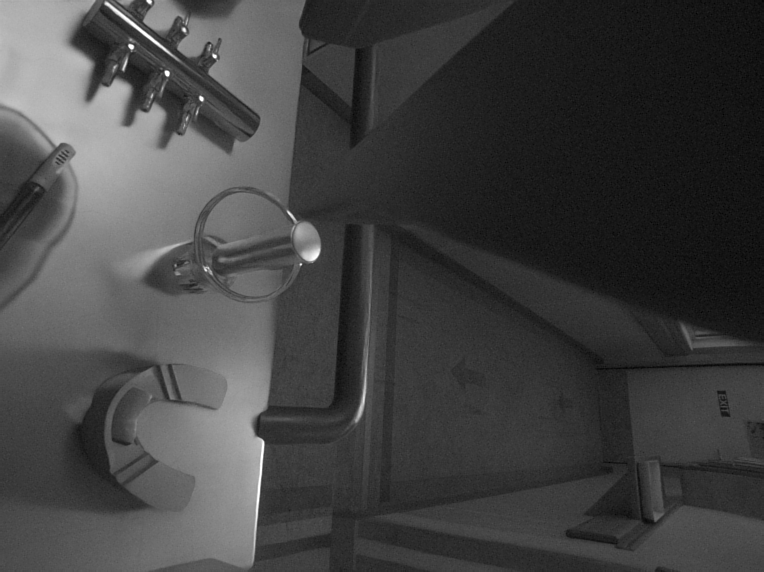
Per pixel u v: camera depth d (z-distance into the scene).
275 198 0.198
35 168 0.197
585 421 4.592
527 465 3.208
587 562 1.183
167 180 0.248
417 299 2.344
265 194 0.198
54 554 0.185
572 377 4.431
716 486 2.440
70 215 0.206
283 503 1.493
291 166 0.326
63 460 0.191
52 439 0.189
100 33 0.216
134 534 0.209
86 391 0.202
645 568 1.173
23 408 0.183
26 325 0.187
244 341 0.273
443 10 0.081
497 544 1.337
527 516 1.862
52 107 0.206
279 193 0.312
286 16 0.343
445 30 1.565
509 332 3.293
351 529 1.600
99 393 0.199
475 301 2.906
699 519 2.038
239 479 0.258
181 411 0.236
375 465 1.892
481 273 2.681
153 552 0.215
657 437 4.750
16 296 0.185
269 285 0.294
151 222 0.237
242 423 0.264
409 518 1.688
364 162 0.053
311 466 1.612
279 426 0.277
